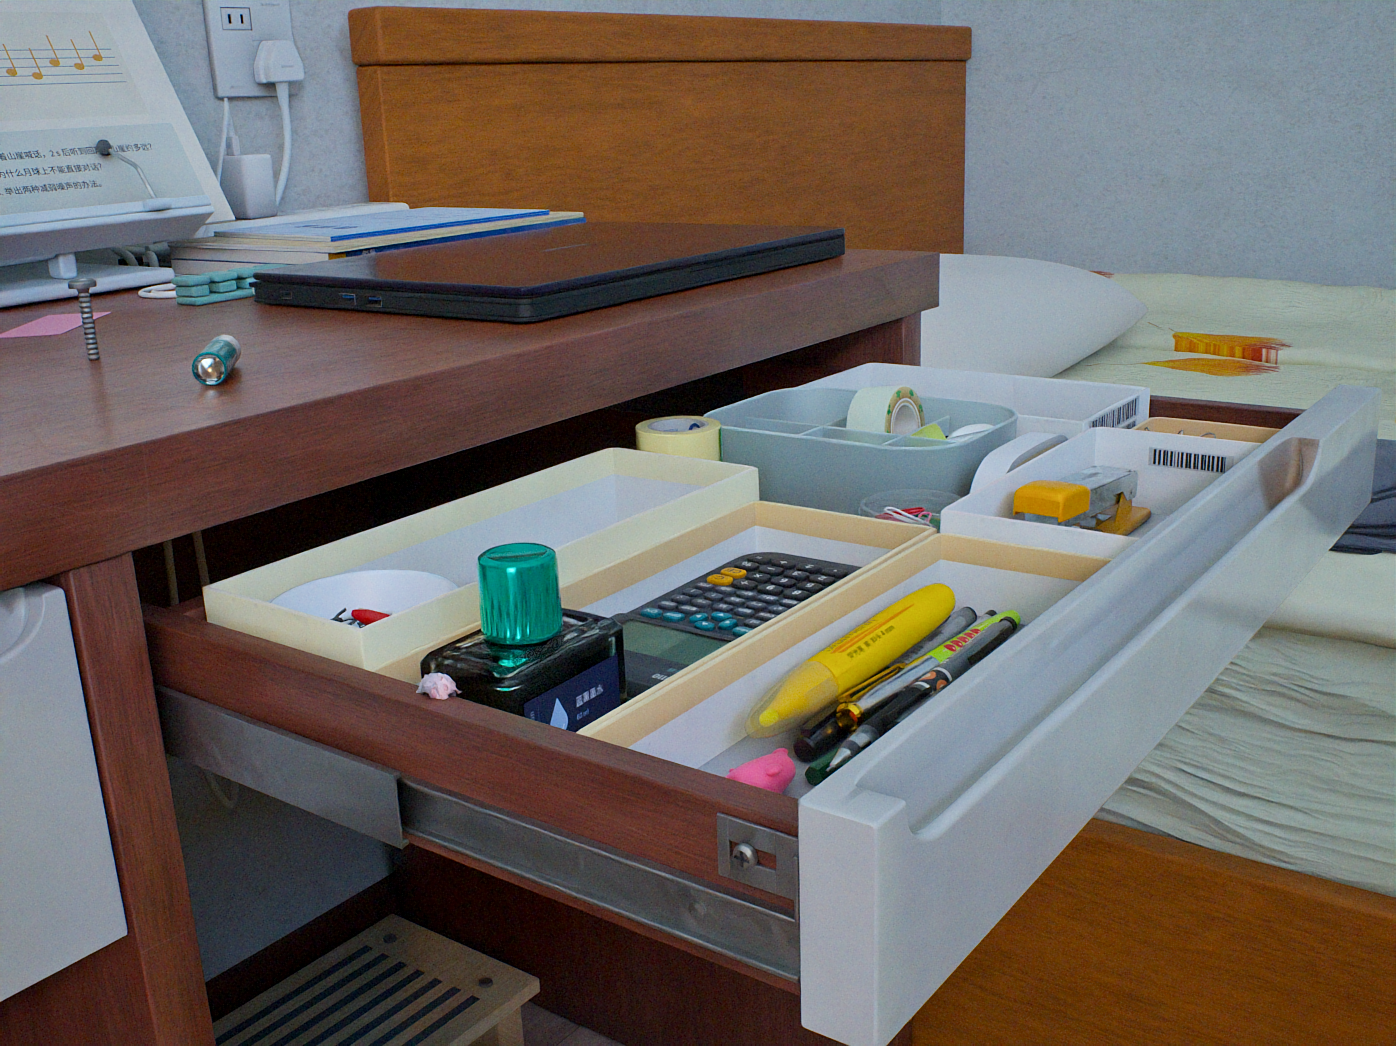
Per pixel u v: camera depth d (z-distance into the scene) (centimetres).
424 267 82.0
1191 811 100.4
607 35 147.8
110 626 50.0
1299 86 191.0
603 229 101.3
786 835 36.7
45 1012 60.2
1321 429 68.9
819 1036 117.0
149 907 53.1
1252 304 179.8
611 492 73.8
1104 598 49.5
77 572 48.7
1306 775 95.5
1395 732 90.8
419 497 129.2
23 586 48.9
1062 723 43.0
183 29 115.5
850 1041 36.0
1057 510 64.2
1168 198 205.7
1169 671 51.5
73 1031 59.0
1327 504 70.0
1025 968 109.3
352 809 47.1
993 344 133.0
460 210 114.8
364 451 57.9
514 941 138.4
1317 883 94.9
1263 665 94.9
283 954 137.6
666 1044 128.9
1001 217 222.1
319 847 141.0
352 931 144.7
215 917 131.8
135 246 115.0
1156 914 101.1
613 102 151.7
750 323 79.2
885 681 50.9
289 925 139.3
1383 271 190.8
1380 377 148.3
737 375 104.2
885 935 34.9
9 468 46.6
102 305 87.8
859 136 194.0
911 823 38.4
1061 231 216.8
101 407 56.0
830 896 35.1
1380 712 91.0
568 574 57.8
